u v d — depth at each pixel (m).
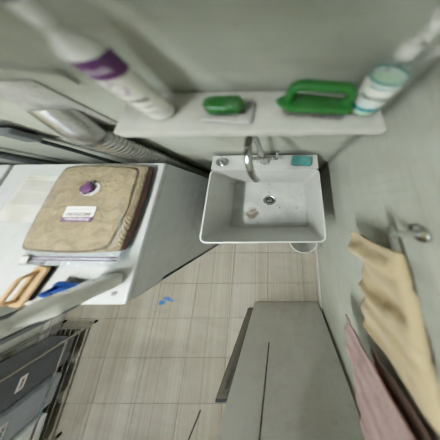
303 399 0.605
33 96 0.348
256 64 0.279
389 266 0.295
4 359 0.942
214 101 0.281
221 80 0.315
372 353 0.405
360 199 0.551
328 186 0.930
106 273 0.474
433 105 0.282
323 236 0.628
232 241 0.614
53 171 0.599
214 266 1.313
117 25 0.217
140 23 0.215
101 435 0.982
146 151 0.598
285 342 0.856
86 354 1.121
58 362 0.981
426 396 0.230
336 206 0.798
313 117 0.312
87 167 0.549
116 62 0.207
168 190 0.624
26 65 0.250
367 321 0.385
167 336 1.152
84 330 1.170
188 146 0.664
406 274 0.276
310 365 0.733
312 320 1.017
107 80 0.215
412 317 0.257
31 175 0.592
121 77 0.219
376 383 0.347
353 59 0.271
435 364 0.286
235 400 0.604
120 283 0.457
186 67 0.284
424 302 0.307
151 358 1.110
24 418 0.871
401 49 0.197
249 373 0.700
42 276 0.452
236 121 0.305
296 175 0.838
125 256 0.490
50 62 0.272
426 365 0.236
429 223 0.293
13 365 0.883
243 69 0.289
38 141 0.530
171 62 0.274
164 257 0.597
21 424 0.861
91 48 0.184
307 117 0.316
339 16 0.209
